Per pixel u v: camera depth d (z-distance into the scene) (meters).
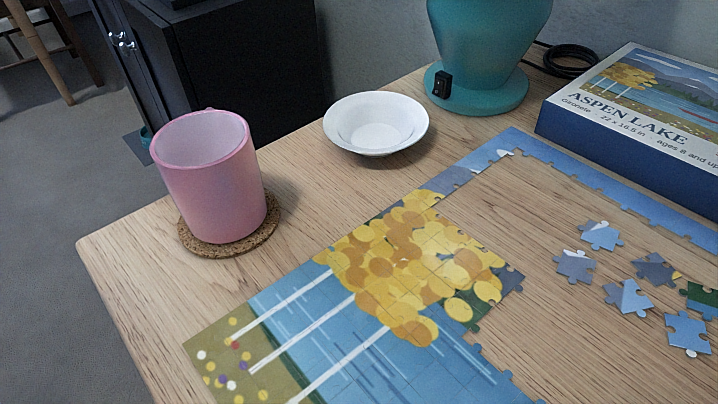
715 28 0.516
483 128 0.534
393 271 0.392
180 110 1.061
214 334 0.357
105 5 1.131
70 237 1.442
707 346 0.333
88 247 0.429
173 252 0.421
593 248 0.401
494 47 0.486
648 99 0.485
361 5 0.975
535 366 0.330
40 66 2.266
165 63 0.922
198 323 0.367
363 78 1.104
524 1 0.453
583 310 0.361
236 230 0.406
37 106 2.002
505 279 0.382
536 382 0.322
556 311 0.361
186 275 0.401
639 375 0.323
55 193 1.592
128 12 0.953
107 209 1.525
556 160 0.485
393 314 0.363
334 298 0.376
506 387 0.319
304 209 0.453
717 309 0.354
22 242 1.436
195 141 0.416
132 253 0.422
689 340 0.337
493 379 0.323
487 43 0.482
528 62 0.623
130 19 0.969
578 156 0.492
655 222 0.419
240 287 0.390
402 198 0.455
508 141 0.512
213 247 0.415
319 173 0.490
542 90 0.586
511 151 0.499
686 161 0.413
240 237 0.414
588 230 0.416
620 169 0.464
